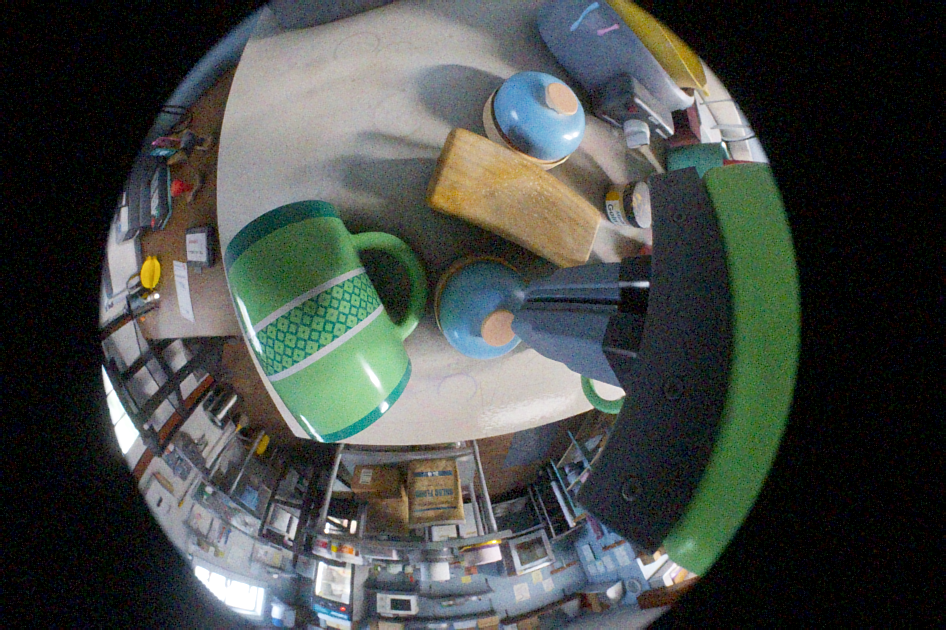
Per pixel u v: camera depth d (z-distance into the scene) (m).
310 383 0.072
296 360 0.068
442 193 0.090
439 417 0.207
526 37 0.063
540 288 0.074
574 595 0.764
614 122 0.086
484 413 0.213
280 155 0.091
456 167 0.085
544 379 0.205
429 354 0.174
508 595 1.103
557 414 0.238
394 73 0.080
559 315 0.059
